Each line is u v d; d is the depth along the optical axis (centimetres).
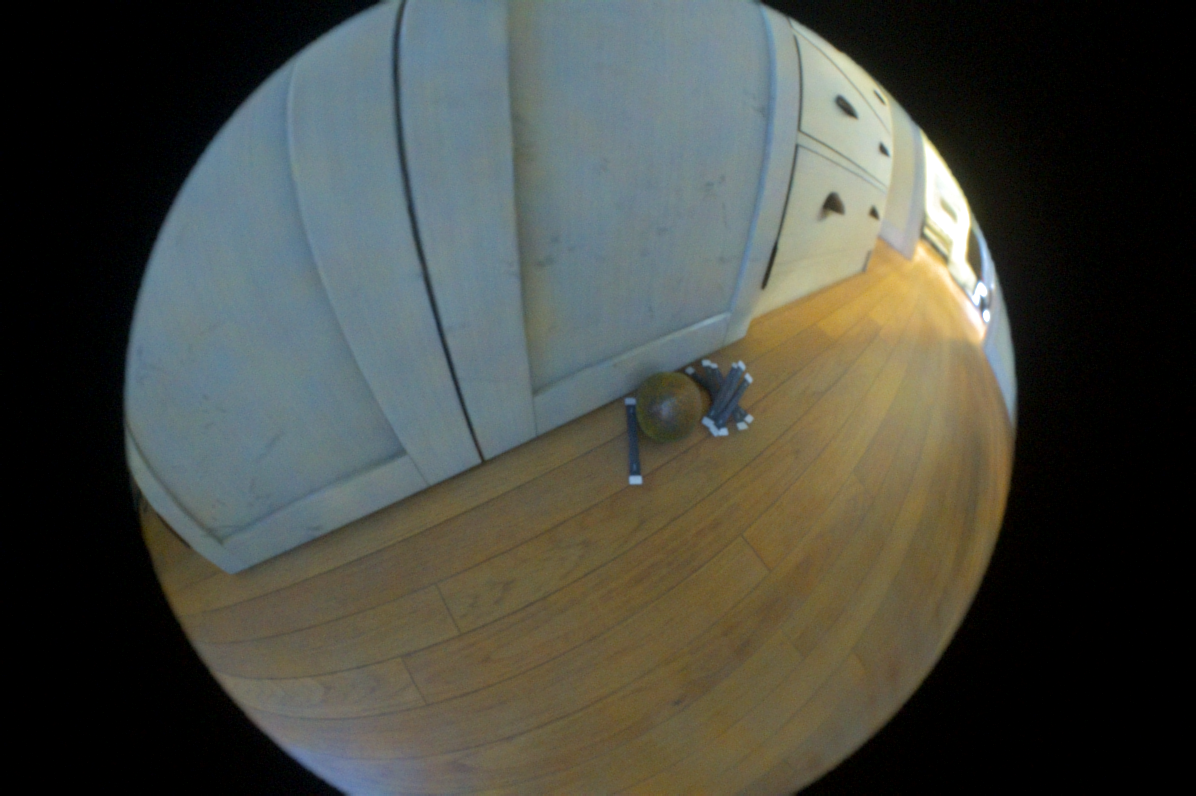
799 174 32.5
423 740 18.1
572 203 22.8
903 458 36.5
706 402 43.8
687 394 34.6
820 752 11.1
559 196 21.9
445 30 8.1
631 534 33.2
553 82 14.7
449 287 21.9
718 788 12.9
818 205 39.8
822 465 37.1
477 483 36.8
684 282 35.4
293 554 29.1
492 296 24.2
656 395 35.1
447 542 32.4
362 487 29.5
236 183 7.9
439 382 26.9
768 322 55.5
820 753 10.9
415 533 32.8
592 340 34.4
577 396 38.0
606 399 41.4
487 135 15.5
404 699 21.1
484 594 29.3
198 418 14.4
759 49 14.2
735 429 41.1
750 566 30.2
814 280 61.1
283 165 9.9
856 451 38.1
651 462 38.4
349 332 19.6
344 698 19.3
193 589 18.7
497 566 31.2
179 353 10.6
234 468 19.2
